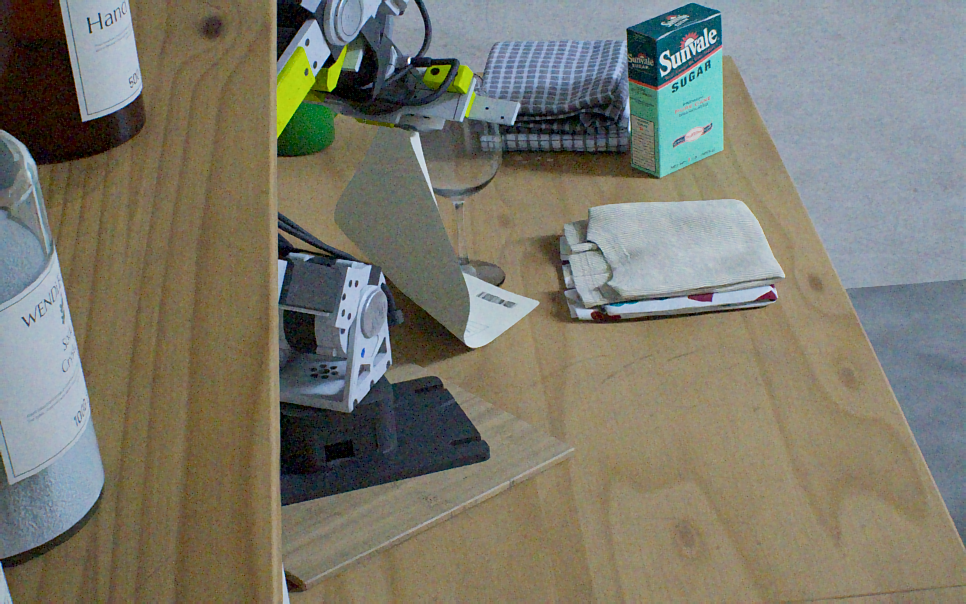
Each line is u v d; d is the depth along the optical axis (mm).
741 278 1858
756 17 3168
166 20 1132
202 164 975
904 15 3181
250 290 870
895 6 3171
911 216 3400
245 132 1003
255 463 760
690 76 2056
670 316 1865
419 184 1798
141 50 1098
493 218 2043
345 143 2205
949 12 3183
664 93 2043
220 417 788
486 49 3171
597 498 1632
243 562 708
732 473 1651
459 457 1659
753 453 1673
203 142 996
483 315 1880
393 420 1655
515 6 3131
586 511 1618
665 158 2086
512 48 2240
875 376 1761
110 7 959
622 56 2194
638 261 1910
